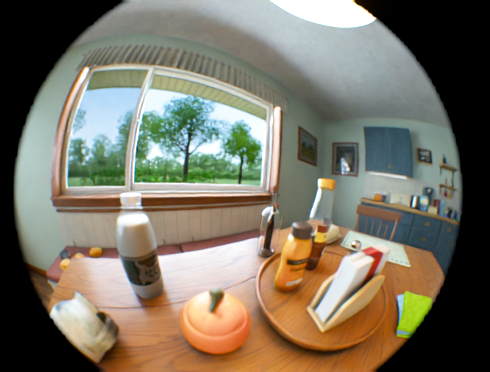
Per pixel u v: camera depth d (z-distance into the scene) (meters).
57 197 0.348
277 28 0.507
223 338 0.094
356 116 1.581
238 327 0.111
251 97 1.348
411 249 0.247
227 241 1.133
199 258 0.387
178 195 0.982
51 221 0.301
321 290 0.154
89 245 0.553
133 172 0.861
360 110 1.353
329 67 0.819
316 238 0.275
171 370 0.050
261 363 0.085
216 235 1.197
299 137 1.719
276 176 1.551
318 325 0.120
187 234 1.038
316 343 0.085
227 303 0.138
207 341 0.089
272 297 0.208
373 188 1.549
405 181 0.989
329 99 1.453
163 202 0.906
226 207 1.196
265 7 0.274
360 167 1.751
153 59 0.542
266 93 1.208
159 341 0.100
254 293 0.260
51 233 0.287
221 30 0.587
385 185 1.345
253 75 1.156
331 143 2.204
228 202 1.228
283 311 0.170
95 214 0.594
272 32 0.571
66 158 0.426
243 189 1.484
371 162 1.383
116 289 0.170
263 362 0.087
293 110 1.615
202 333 0.096
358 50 0.359
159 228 0.900
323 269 0.283
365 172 1.674
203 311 0.120
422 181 0.658
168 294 0.220
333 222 2.227
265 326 0.166
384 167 1.195
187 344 0.112
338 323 0.108
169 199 0.930
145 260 0.184
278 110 1.447
